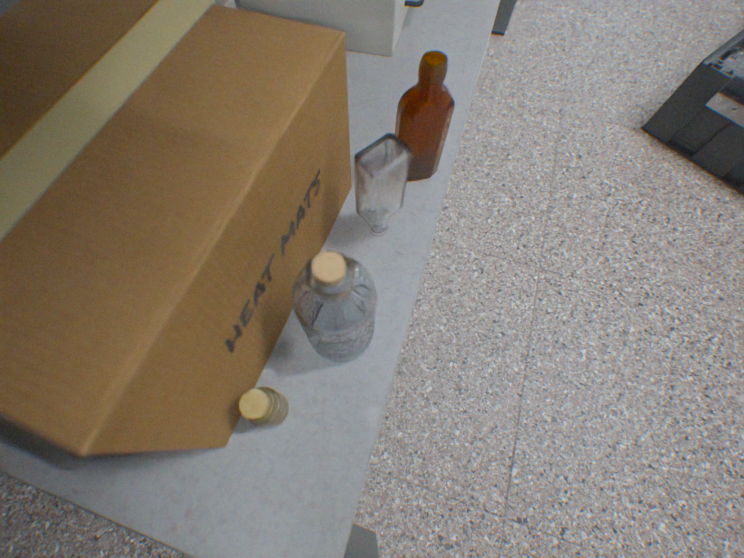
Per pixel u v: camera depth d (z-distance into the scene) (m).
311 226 0.377
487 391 0.561
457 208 0.700
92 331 0.196
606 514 0.491
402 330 0.398
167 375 0.218
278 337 0.395
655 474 0.509
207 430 0.300
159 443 0.235
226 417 0.330
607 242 0.661
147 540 0.493
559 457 0.521
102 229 0.223
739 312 0.601
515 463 0.519
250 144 0.248
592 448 0.525
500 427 0.539
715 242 0.656
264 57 0.285
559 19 0.928
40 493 0.519
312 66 0.279
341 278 0.252
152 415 0.217
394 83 0.559
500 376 0.569
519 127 0.781
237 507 0.334
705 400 0.547
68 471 0.350
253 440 0.357
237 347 0.302
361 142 0.512
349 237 0.449
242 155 0.244
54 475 0.349
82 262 0.214
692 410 0.542
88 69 0.286
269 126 0.254
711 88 0.641
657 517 0.488
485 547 0.480
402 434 0.539
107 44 0.297
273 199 0.274
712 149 0.691
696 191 0.702
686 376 0.562
